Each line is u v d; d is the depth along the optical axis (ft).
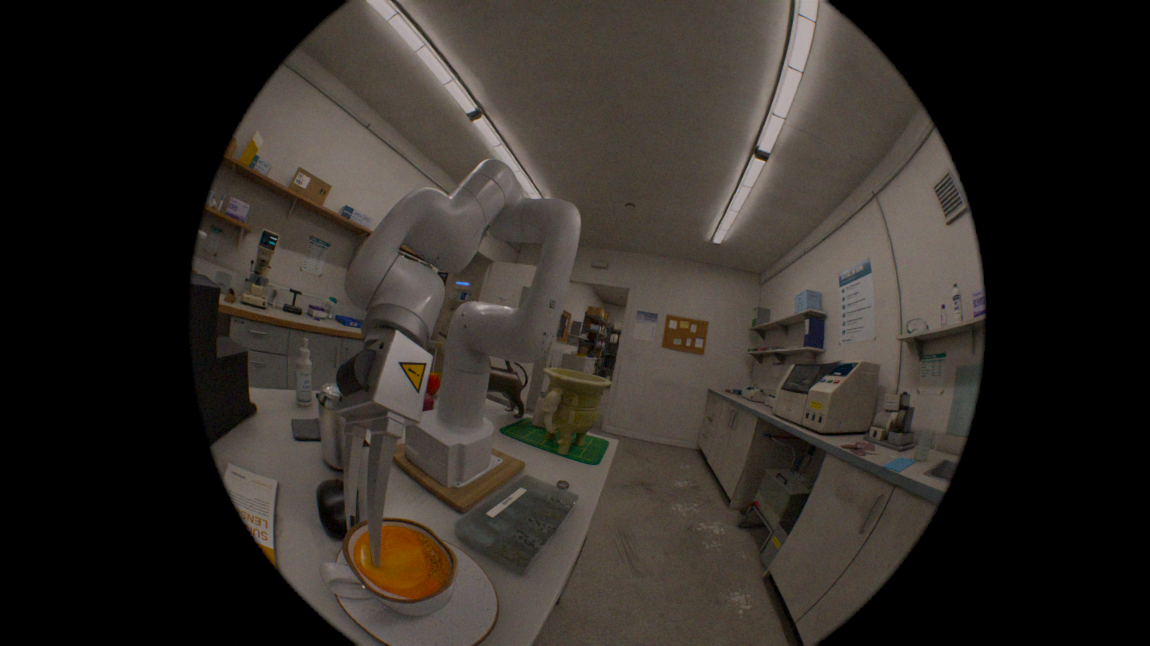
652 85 3.072
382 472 0.336
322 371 2.766
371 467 0.337
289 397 0.692
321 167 2.551
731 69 2.091
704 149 4.382
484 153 5.863
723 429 6.797
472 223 0.860
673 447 9.370
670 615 1.438
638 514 4.415
